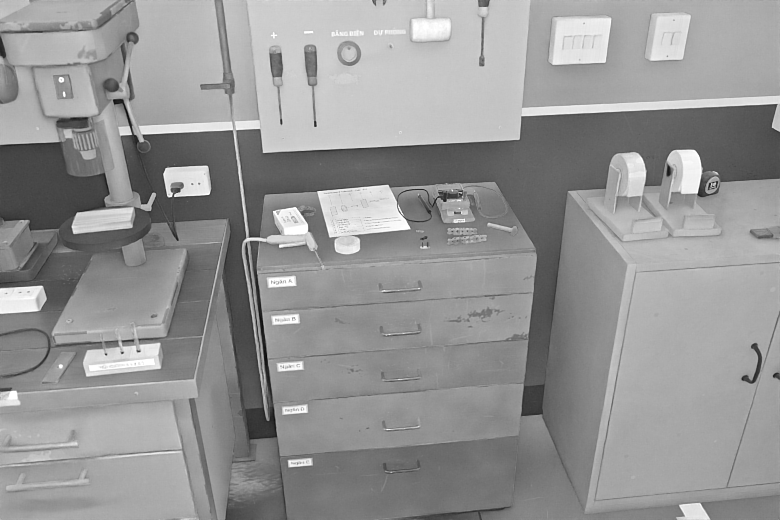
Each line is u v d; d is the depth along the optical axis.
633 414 2.017
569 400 2.273
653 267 1.778
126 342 1.539
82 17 1.295
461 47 1.892
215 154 2.001
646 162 2.160
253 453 2.454
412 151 2.060
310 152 2.028
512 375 1.908
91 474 1.541
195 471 1.593
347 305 1.745
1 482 1.525
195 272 1.800
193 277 1.778
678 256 1.796
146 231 1.545
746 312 1.881
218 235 1.978
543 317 2.402
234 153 2.005
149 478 1.565
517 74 1.944
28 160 1.951
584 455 2.167
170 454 1.538
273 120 1.933
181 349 1.514
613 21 1.940
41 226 2.049
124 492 1.577
